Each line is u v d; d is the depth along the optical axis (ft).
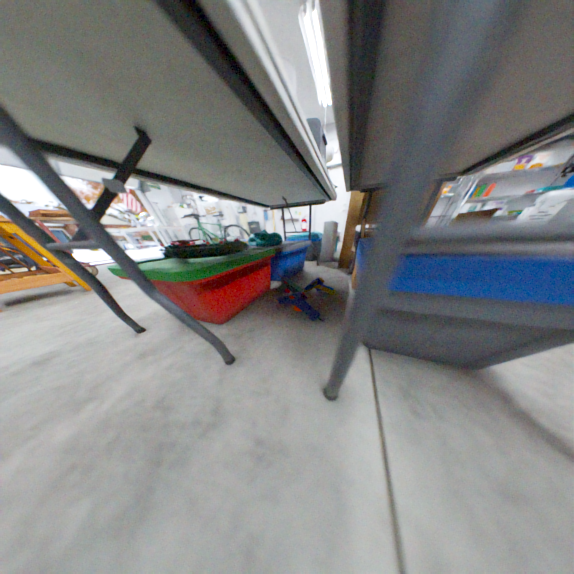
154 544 0.558
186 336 1.715
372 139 1.307
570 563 0.494
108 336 1.784
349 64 0.687
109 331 1.881
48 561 0.537
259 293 2.587
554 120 1.175
